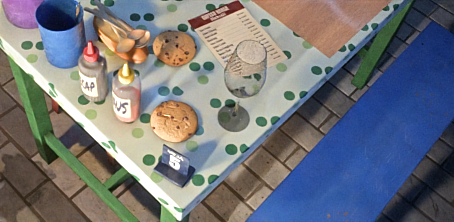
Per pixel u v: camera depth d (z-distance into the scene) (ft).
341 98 7.069
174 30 4.273
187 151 3.692
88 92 3.738
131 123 3.773
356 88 7.192
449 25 7.980
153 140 3.715
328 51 4.292
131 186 6.138
